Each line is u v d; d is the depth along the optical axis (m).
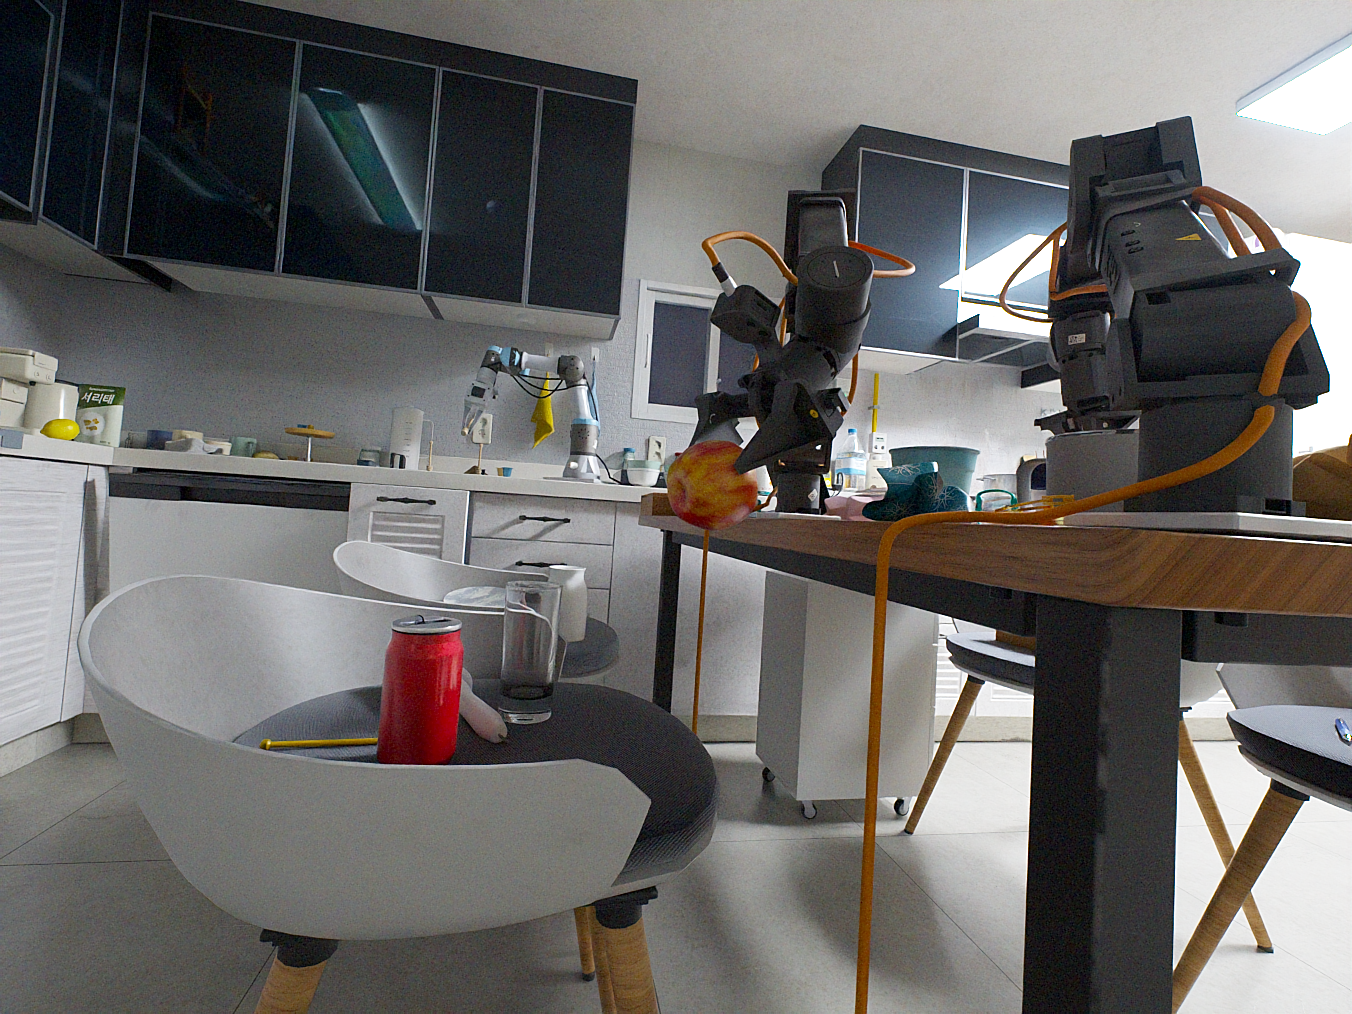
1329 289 2.453
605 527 1.852
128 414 2.131
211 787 0.326
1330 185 2.511
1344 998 0.980
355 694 0.692
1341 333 2.457
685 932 1.034
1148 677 0.316
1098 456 0.477
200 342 2.181
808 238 0.656
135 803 1.335
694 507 0.476
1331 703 0.959
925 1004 0.910
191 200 1.884
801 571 0.755
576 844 0.377
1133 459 0.463
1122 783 0.311
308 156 1.951
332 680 0.713
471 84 2.053
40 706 1.450
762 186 2.603
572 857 0.379
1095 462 0.478
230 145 1.909
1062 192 2.476
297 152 1.945
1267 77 1.969
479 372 2.047
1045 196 2.461
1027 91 2.099
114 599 0.449
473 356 2.354
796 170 2.635
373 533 1.629
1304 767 0.732
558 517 1.827
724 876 1.206
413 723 0.485
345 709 0.639
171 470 1.737
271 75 1.938
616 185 2.134
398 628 0.496
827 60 2.020
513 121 2.075
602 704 0.713
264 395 2.214
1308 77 1.898
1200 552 0.241
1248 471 0.288
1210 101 2.090
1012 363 2.715
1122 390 0.326
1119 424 0.707
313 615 0.719
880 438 2.563
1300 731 0.793
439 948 0.959
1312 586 0.249
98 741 1.631
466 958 0.942
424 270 2.004
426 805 0.337
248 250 1.909
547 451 2.395
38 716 1.445
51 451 1.403
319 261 1.946
